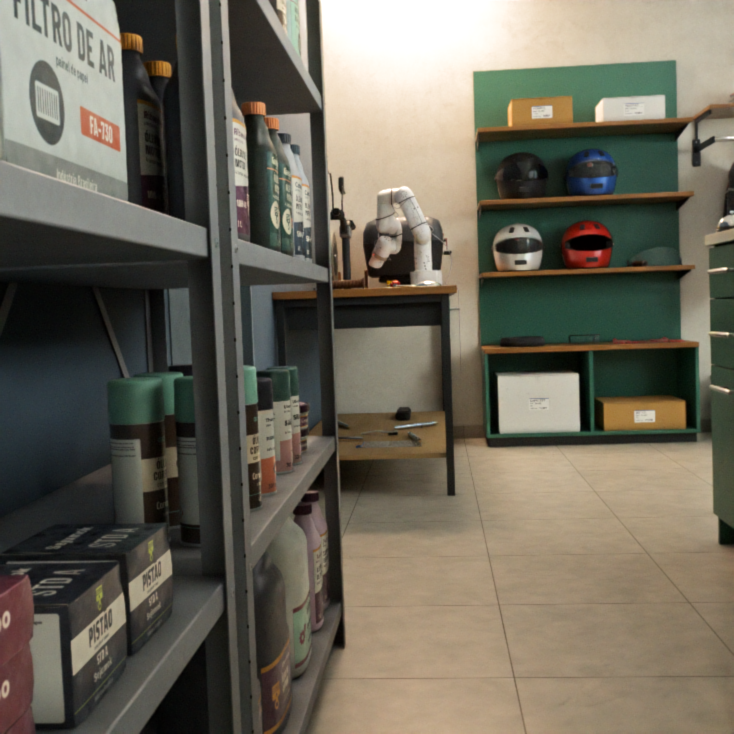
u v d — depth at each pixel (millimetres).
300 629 1633
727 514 2628
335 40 5075
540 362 5085
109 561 757
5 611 536
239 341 1059
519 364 5094
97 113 710
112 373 1820
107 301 1805
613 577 2490
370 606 2323
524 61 5008
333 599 2062
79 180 672
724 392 2473
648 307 5018
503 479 3919
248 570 1067
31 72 599
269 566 1442
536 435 4762
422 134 5070
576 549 2781
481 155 5034
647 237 4996
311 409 4638
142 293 2022
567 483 3784
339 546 2062
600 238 4922
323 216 2022
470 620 2193
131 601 761
